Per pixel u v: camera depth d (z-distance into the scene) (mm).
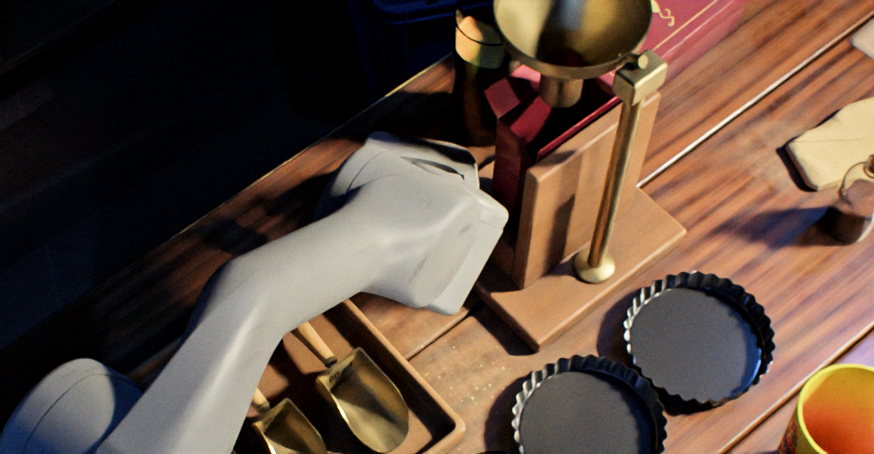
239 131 2325
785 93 1185
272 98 2358
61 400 519
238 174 2281
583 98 1029
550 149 956
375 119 1185
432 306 740
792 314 1078
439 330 1081
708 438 1028
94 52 2421
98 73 2397
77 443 511
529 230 995
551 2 930
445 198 663
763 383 1049
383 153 685
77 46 2401
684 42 1142
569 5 931
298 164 1164
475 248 738
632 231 1099
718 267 1101
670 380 1051
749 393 1045
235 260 566
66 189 2277
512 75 969
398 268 647
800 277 1094
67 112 2357
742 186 1139
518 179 1012
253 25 2440
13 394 1064
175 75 2389
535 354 1067
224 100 2359
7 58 2278
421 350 1077
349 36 2421
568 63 956
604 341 1071
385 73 2177
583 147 950
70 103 2366
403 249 644
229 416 527
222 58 2405
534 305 1068
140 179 2282
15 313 2162
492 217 737
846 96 1181
